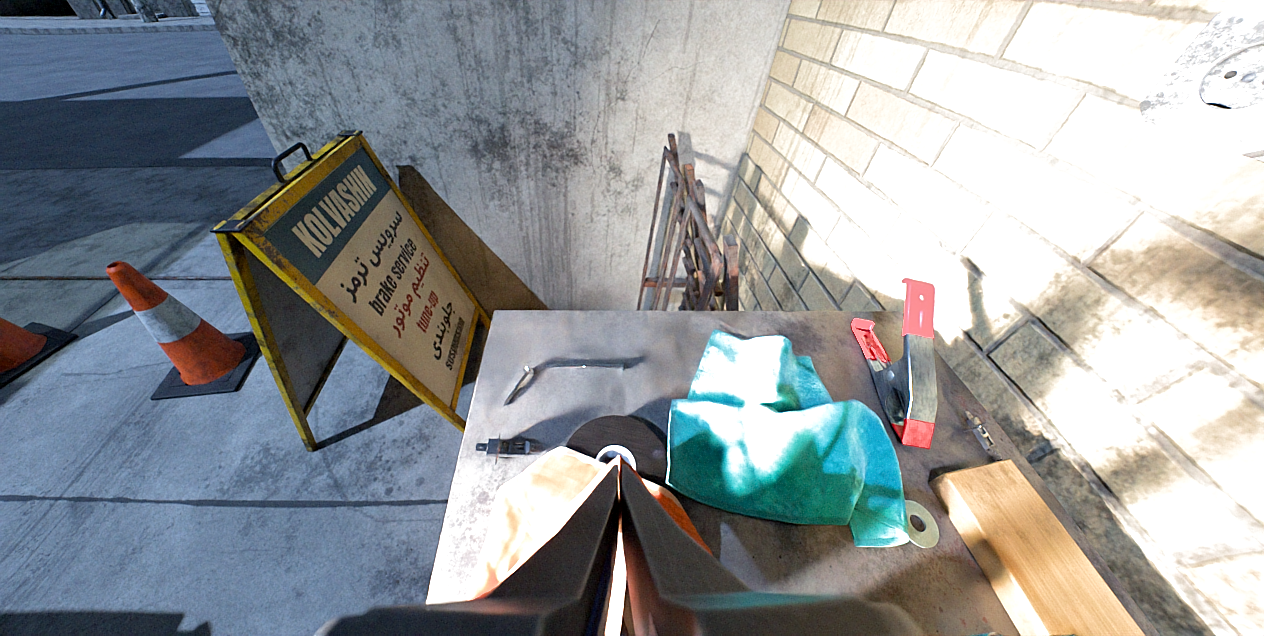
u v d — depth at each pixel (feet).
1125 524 0.830
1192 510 0.706
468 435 0.904
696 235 2.767
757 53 2.718
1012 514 0.806
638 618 0.245
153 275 4.496
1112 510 0.862
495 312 1.235
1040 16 1.027
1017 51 1.111
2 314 3.674
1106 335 0.905
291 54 2.365
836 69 2.058
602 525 0.253
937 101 1.435
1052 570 0.711
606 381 1.075
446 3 2.302
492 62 2.587
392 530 2.780
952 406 1.135
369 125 2.779
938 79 1.423
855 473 0.856
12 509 2.367
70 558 2.231
